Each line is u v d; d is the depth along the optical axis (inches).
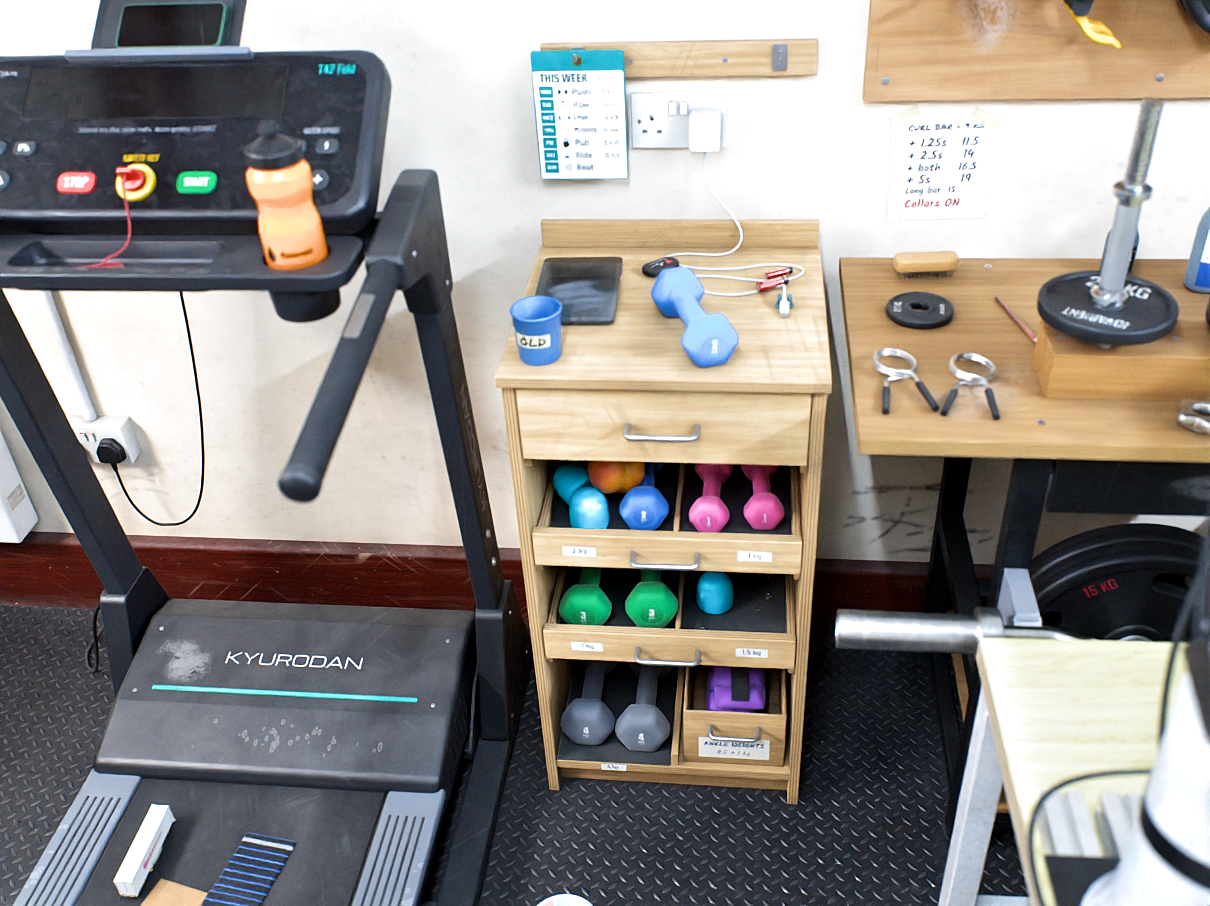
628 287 69.30
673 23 67.46
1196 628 30.48
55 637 97.56
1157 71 65.41
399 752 76.54
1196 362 56.85
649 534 67.98
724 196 73.31
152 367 85.99
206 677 81.22
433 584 94.11
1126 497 58.42
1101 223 71.65
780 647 71.73
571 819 80.23
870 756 83.36
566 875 76.67
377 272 55.04
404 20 69.05
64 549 96.38
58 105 61.13
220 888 70.51
